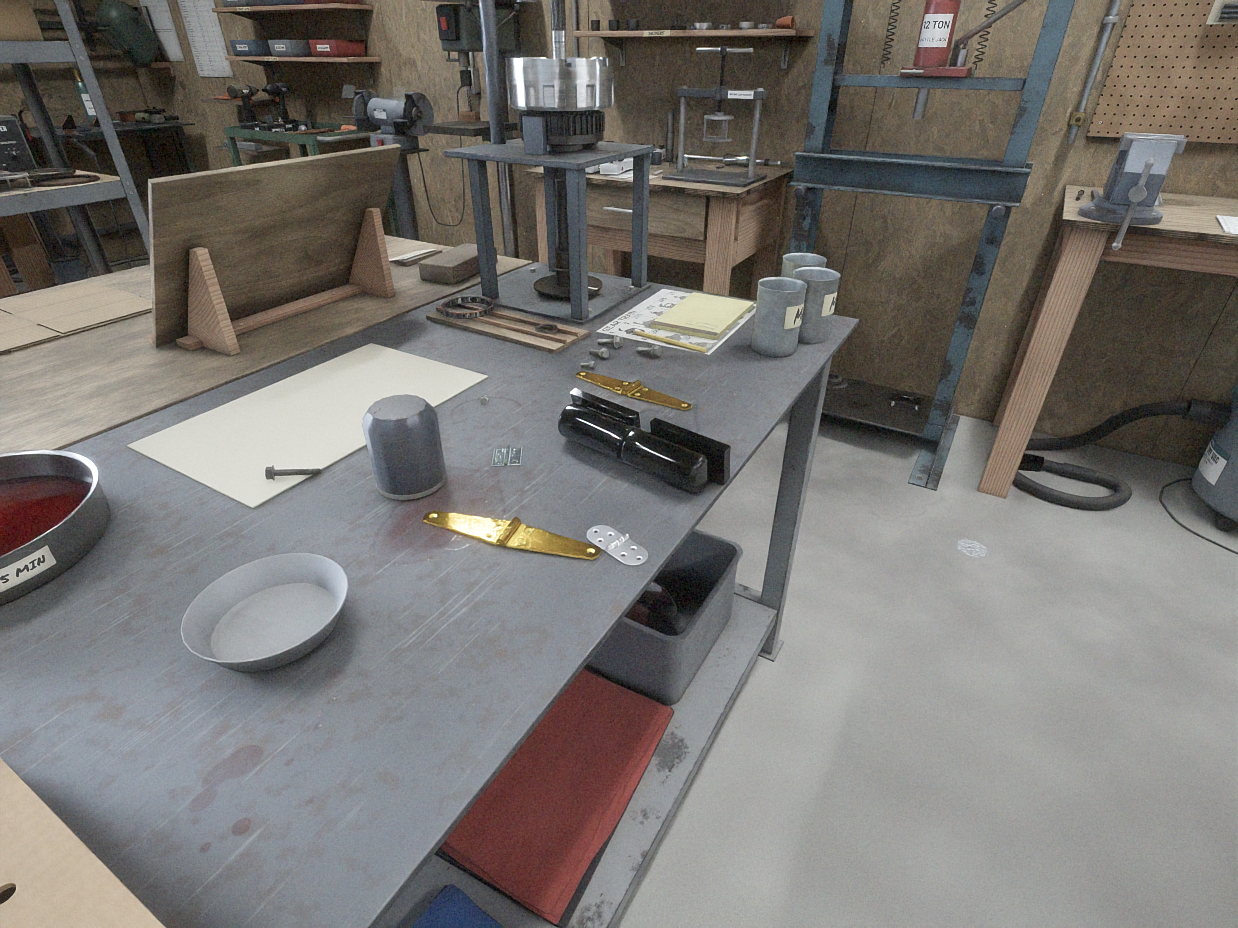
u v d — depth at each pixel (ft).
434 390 3.172
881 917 3.789
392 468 2.338
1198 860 4.057
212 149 14.567
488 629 1.888
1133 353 7.628
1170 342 7.404
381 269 4.265
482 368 3.415
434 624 1.904
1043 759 4.630
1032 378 6.602
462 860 3.476
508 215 10.455
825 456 8.047
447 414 2.988
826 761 4.615
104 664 1.779
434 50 10.534
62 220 14.287
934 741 4.749
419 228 12.474
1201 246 5.589
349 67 11.567
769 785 4.464
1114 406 7.970
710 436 2.823
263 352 3.588
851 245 8.664
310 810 1.441
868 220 8.421
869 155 7.298
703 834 4.186
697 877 3.970
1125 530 6.824
